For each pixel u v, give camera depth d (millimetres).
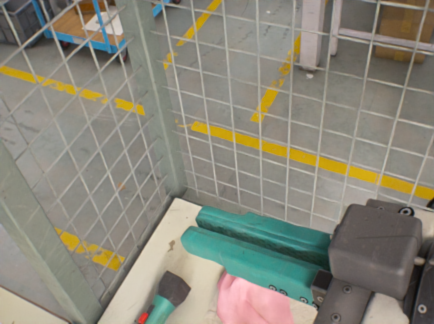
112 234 1960
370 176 2053
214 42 2876
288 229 261
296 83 2536
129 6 634
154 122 796
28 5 2922
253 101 2465
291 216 1944
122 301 763
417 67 2540
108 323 739
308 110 2380
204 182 2112
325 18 2953
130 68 2765
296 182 2066
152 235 847
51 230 583
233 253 260
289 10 3056
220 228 286
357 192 1999
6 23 2936
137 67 716
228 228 281
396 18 2451
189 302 752
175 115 2442
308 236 252
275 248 265
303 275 234
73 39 2752
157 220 908
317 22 2359
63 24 2856
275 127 2316
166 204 934
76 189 2150
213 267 791
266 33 2895
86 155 2296
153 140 836
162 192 2093
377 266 190
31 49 3003
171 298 713
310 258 250
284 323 699
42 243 573
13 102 2638
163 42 2925
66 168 2247
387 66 2569
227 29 2964
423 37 2446
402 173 2049
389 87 2448
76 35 2755
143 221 1992
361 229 205
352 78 2524
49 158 2304
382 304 198
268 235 263
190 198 939
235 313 713
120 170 2208
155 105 761
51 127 2463
